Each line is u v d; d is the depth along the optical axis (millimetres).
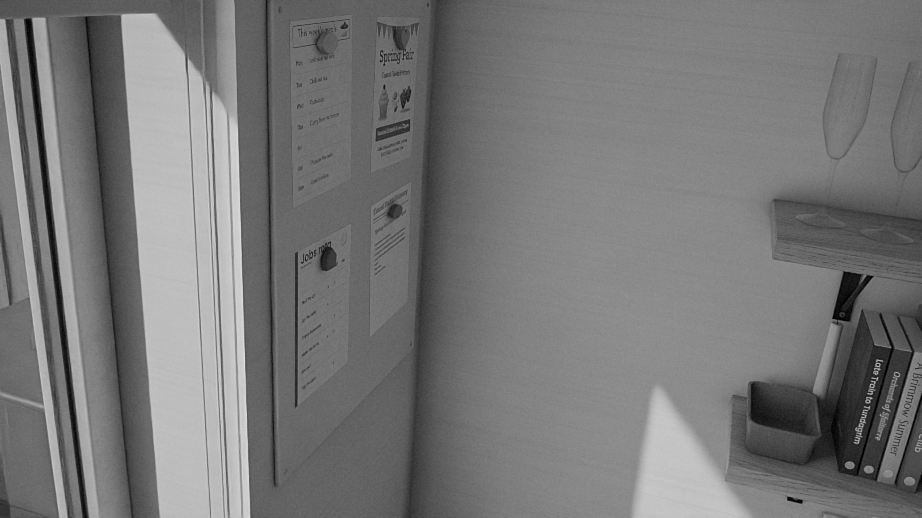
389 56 1107
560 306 1349
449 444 1512
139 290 922
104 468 975
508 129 1285
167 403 962
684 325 1287
